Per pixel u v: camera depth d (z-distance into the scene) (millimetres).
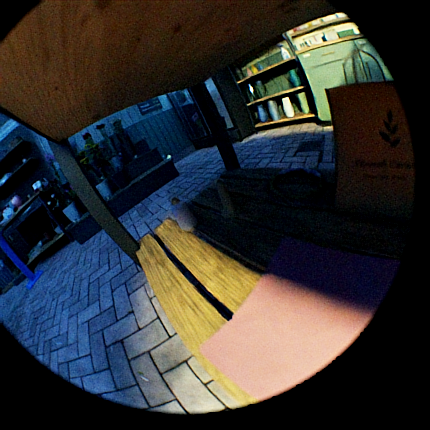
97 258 937
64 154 335
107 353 233
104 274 725
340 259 133
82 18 58
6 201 1178
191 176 1672
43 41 50
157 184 1816
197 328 173
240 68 1768
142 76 282
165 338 291
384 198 96
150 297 480
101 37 104
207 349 126
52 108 174
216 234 388
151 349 257
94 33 90
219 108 2623
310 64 731
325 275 133
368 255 94
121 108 418
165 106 2676
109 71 193
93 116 340
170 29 149
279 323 117
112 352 240
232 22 159
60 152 328
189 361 196
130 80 271
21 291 722
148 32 138
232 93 1816
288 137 1300
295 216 289
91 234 1404
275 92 1630
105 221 418
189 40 201
